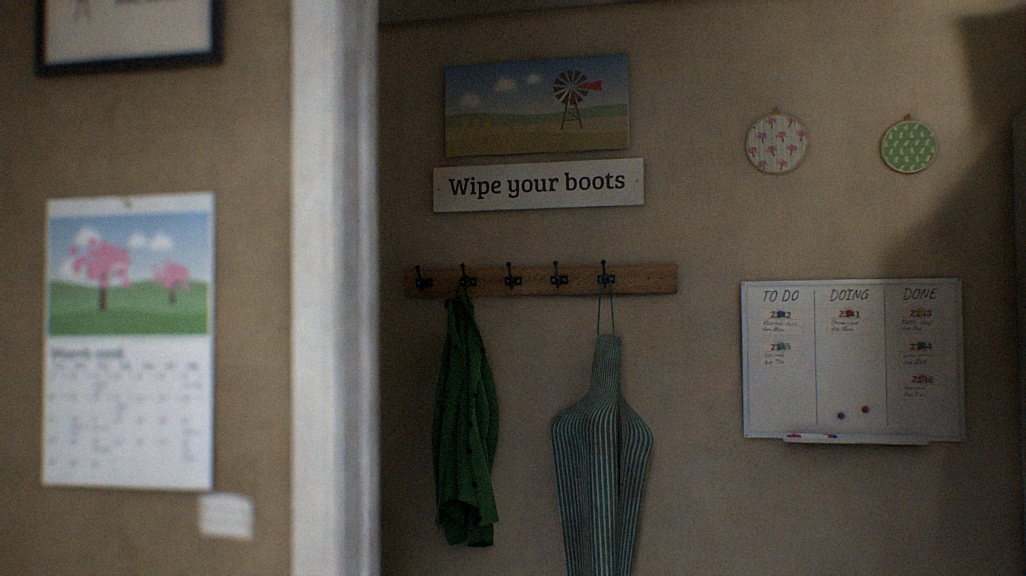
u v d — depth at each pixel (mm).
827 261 2812
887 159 2776
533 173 3010
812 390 2802
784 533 2813
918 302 2743
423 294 3078
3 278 1426
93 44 1394
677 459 2892
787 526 2812
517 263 3030
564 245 2996
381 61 3161
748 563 2834
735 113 2888
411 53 3138
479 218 3064
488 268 3031
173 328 1351
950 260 2734
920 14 2776
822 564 2786
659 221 2930
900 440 2683
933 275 2743
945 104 2752
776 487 2823
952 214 2737
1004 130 2713
